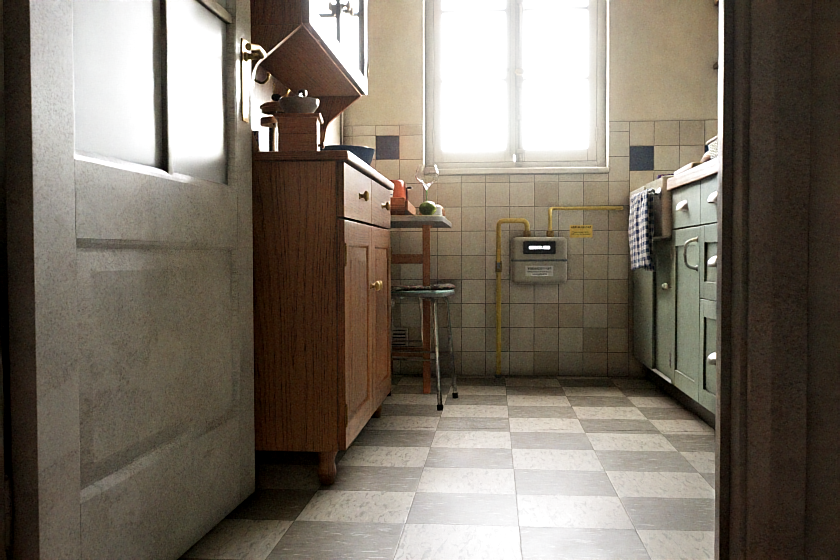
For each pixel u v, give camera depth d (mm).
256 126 2568
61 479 1225
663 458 2466
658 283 3559
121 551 1409
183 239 1665
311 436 2174
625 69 4088
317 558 1659
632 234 3587
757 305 954
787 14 937
